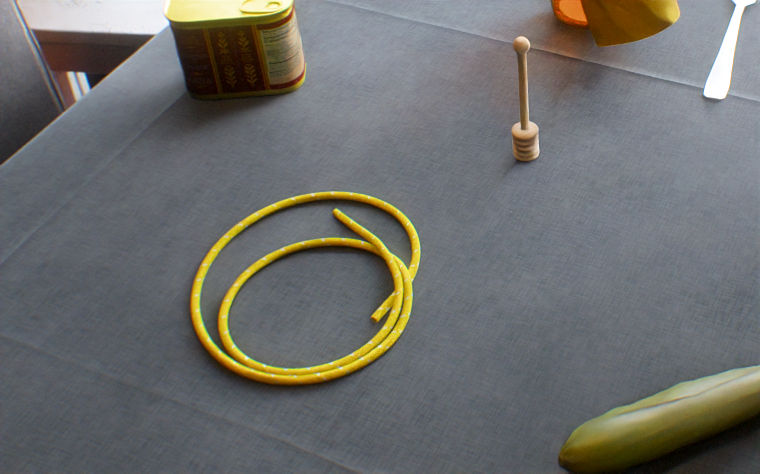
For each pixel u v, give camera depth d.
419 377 0.774
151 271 0.853
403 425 0.745
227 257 0.862
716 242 0.864
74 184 0.927
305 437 0.739
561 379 0.771
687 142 0.952
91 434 0.744
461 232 0.877
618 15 1.019
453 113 0.986
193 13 0.966
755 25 1.076
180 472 0.722
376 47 1.061
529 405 0.755
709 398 0.715
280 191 0.916
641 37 1.023
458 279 0.841
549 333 0.801
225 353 0.793
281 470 0.721
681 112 0.981
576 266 0.848
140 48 1.072
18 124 1.079
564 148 0.949
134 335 0.806
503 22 1.088
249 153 0.952
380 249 0.850
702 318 0.808
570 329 0.803
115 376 0.780
